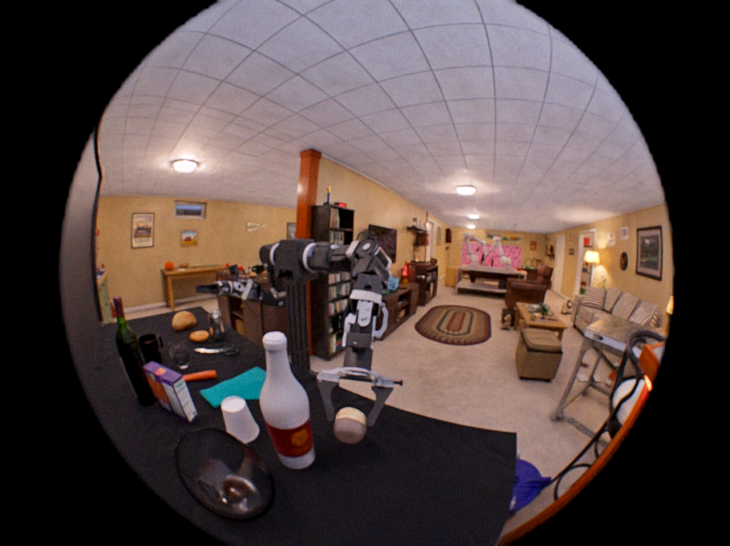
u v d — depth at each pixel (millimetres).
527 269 5433
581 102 533
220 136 1427
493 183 2629
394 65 800
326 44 636
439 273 8114
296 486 246
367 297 457
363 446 369
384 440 388
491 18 307
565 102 633
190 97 768
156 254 2920
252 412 428
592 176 1361
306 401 302
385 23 497
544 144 1234
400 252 4347
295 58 714
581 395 1117
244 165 2265
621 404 211
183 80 578
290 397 278
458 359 2233
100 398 159
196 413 347
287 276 819
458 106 1104
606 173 1129
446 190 3417
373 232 3045
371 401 532
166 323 817
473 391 1619
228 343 770
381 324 2758
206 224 3867
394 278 3303
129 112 502
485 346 2503
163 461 167
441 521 168
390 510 207
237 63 638
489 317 3650
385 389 367
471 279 6424
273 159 2195
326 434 399
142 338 468
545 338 1649
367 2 366
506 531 253
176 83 568
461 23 413
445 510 191
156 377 300
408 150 1984
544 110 820
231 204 4344
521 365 1668
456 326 3271
